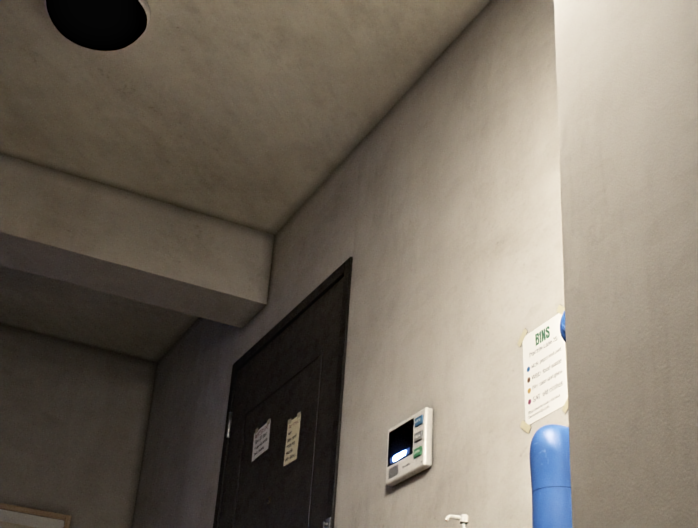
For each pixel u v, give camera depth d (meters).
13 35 3.311
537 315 2.407
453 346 2.716
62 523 4.904
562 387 2.247
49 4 3.108
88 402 5.195
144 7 3.133
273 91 3.475
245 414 3.999
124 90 3.517
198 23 3.214
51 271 3.993
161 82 3.469
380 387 3.034
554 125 2.559
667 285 0.917
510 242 2.599
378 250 3.302
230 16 3.179
